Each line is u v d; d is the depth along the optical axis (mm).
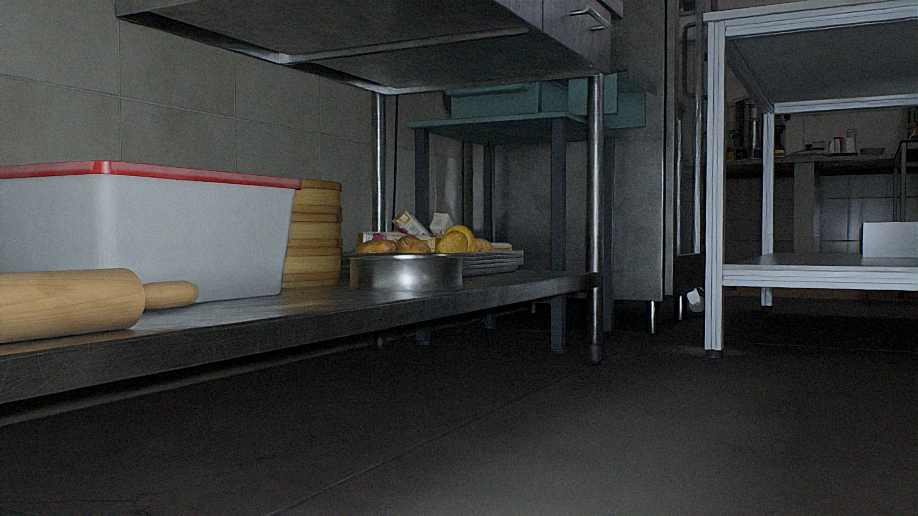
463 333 2430
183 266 959
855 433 1217
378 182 2105
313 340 884
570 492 940
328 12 1336
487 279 1518
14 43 1280
